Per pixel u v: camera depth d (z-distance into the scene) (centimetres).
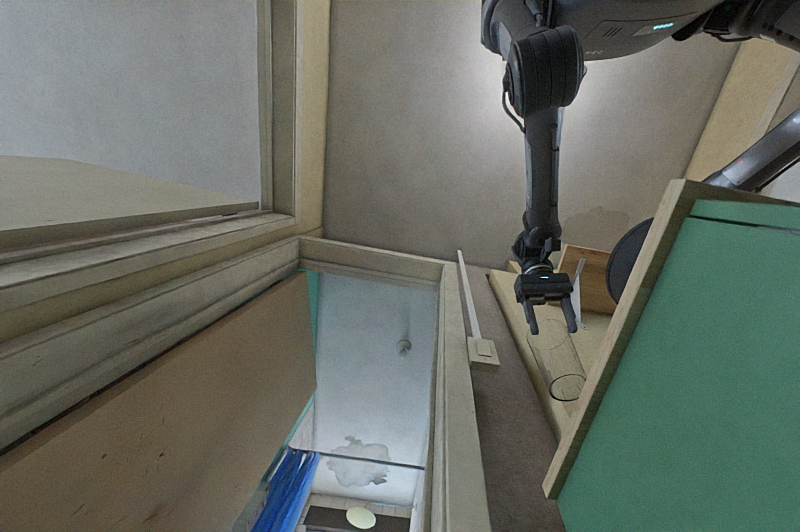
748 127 144.3
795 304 19.8
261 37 123.6
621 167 176.8
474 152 174.5
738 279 23.7
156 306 76.4
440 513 40.2
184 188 135.7
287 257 141.6
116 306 68.0
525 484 54.9
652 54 157.6
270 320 124.8
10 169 103.3
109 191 104.7
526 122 46.6
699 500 23.7
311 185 164.4
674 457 26.5
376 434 249.1
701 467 24.0
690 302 27.6
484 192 182.1
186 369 83.8
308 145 152.9
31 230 65.6
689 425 25.6
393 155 175.3
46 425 56.8
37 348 53.8
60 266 60.4
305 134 147.8
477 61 159.2
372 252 152.9
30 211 73.4
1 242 61.4
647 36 58.3
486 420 68.2
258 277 120.2
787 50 132.7
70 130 171.8
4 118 169.8
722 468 22.5
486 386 79.8
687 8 49.1
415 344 219.1
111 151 175.5
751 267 22.9
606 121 168.5
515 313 111.8
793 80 127.9
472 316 99.3
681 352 27.6
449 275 137.3
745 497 20.7
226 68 160.9
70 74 162.3
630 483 30.9
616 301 45.8
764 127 135.7
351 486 270.5
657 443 28.5
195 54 158.8
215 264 100.3
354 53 158.3
